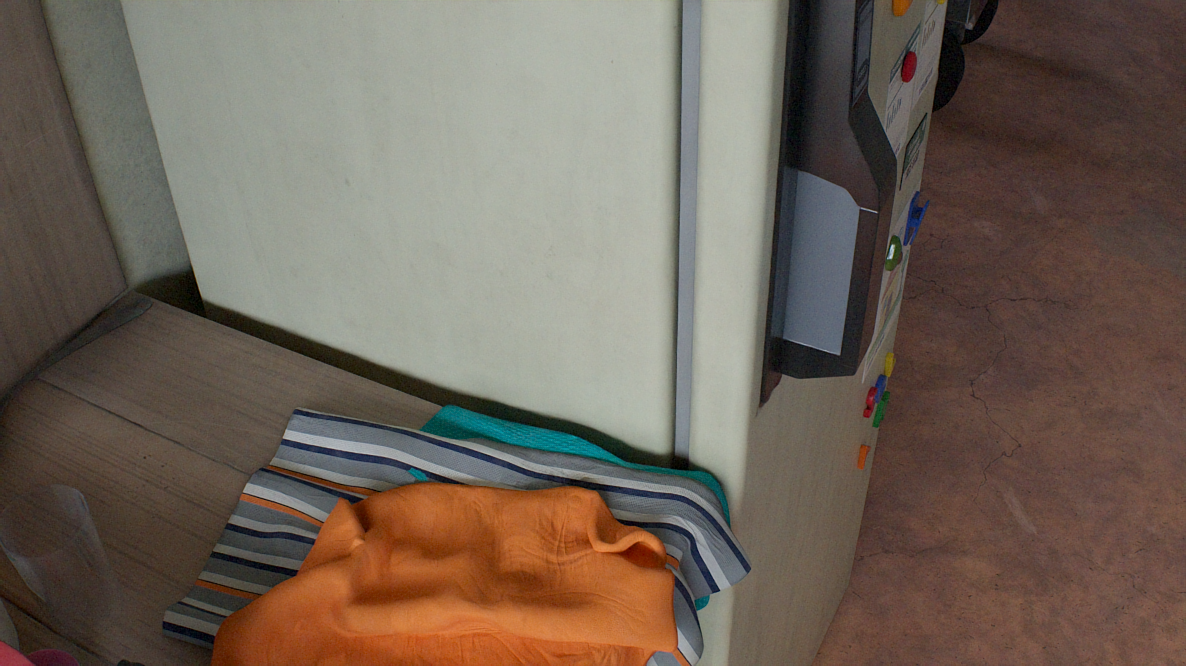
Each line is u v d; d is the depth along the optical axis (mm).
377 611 856
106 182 1136
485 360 1049
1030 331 2446
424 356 1086
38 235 1059
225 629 853
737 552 972
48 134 1036
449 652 860
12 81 980
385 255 1025
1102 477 2142
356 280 1065
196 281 1303
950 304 2517
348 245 1041
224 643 848
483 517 949
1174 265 2597
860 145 825
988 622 1920
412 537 934
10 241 1030
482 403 1088
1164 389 2305
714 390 940
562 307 963
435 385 1105
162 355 1114
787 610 1422
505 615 850
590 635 851
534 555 914
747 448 983
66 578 917
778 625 1396
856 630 1921
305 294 1114
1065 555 2013
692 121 811
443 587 871
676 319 934
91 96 1084
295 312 1139
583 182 872
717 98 775
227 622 857
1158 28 3454
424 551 915
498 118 872
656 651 894
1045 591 1959
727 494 1010
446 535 938
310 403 1062
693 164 832
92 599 902
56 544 943
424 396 1123
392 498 946
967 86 3189
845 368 954
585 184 873
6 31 957
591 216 889
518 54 828
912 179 1345
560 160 870
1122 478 2137
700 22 760
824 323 936
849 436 1452
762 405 978
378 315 1081
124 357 1114
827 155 841
